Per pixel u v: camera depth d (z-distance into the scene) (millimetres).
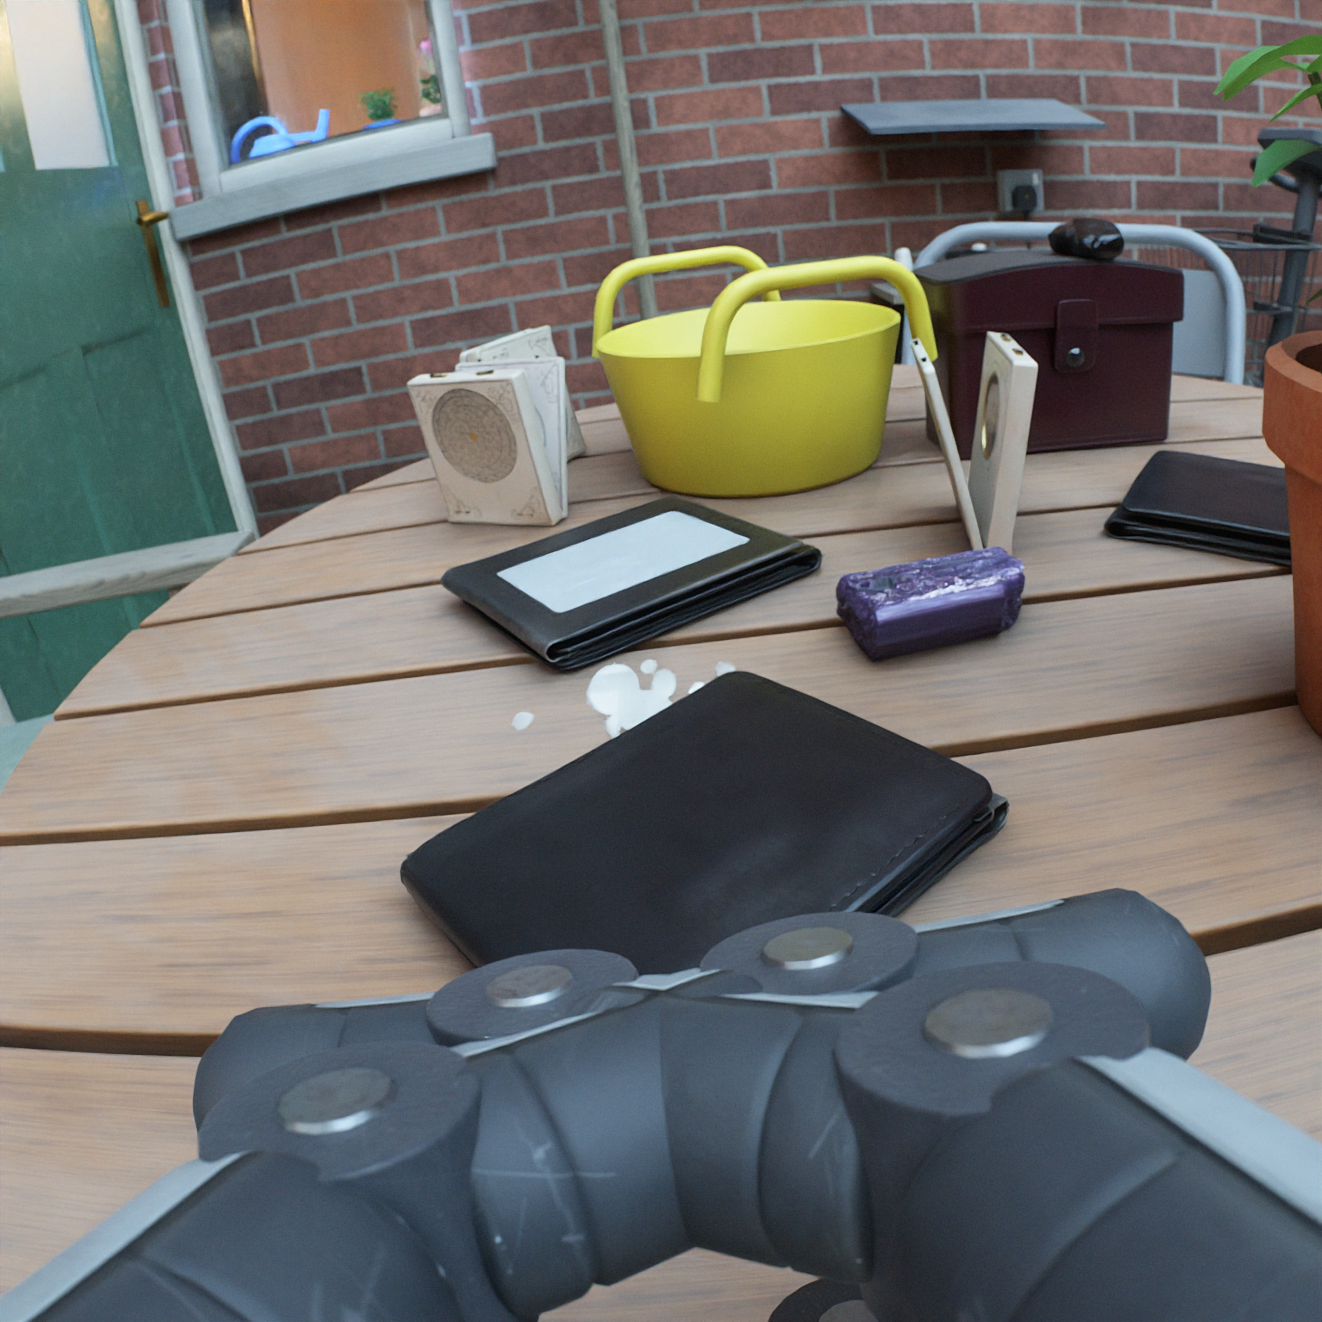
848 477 433
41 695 1268
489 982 69
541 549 364
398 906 213
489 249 1797
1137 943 58
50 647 1314
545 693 293
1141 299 402
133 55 1525
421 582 394
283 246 1777
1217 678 248
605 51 1504
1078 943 59
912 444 474
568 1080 52
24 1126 158
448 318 1863
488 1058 54
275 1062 63
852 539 370
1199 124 1636
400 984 190
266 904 218
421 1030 64
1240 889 177
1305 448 180
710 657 300
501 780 254
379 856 231
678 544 354
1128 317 406
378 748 277
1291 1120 128
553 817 213
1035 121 1467
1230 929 170
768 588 334
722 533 358
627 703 281
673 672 294
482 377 392
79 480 1422
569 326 1877
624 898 186
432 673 323
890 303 1852
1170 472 361
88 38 1392
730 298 356
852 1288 73
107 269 1499
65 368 1374
